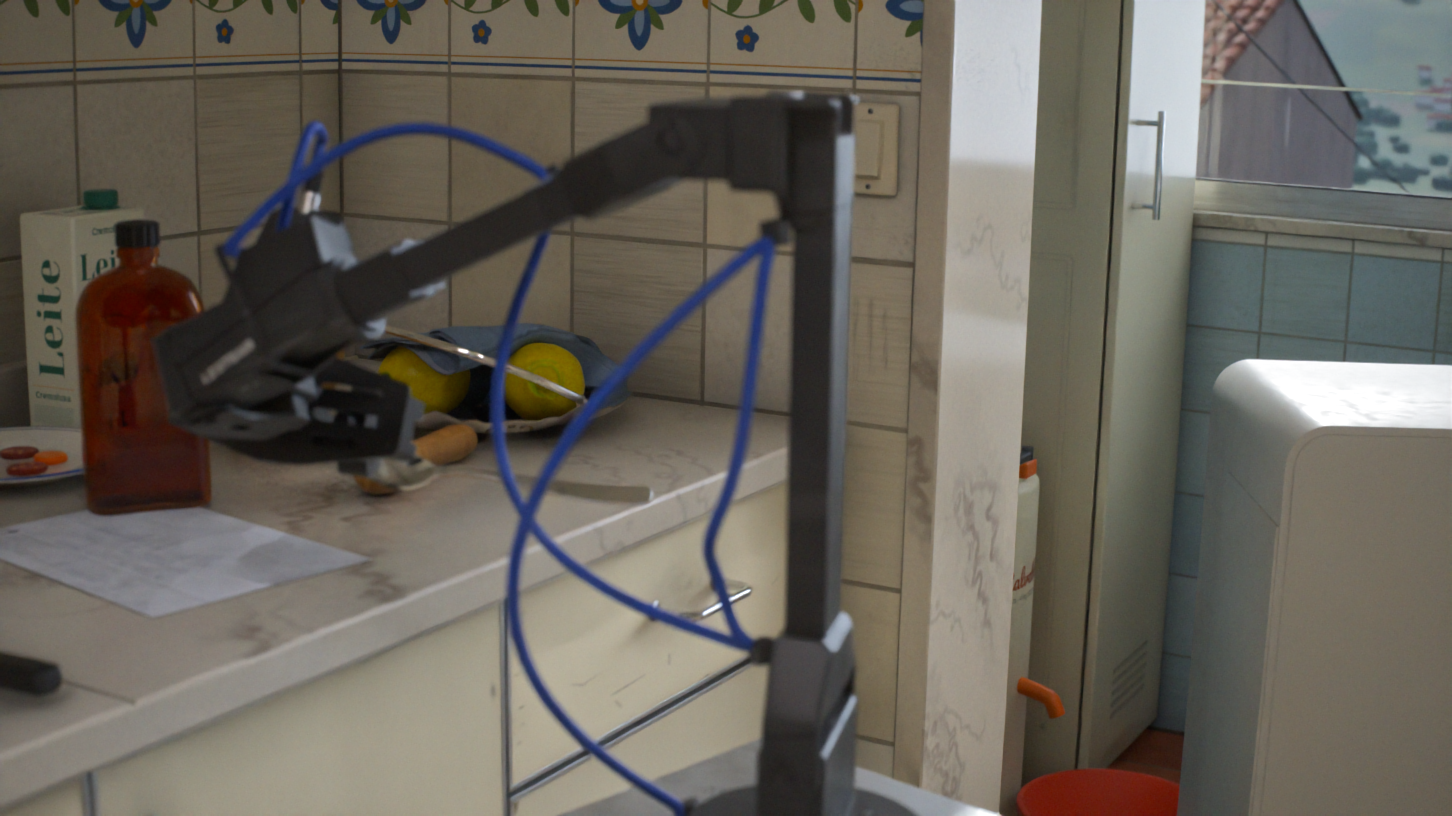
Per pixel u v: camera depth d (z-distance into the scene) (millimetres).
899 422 1730
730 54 1746
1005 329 1820
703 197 1788
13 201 1620
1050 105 2958
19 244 1632
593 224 1852
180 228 1801
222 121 1832
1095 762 3165
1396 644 1954
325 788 1193
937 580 1749
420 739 1276
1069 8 2915
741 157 857
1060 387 3033
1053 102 2955
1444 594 1941
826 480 908
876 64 1678
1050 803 2980
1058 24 2928
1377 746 1978
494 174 1898
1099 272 2968
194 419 984
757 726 1711
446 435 1548
